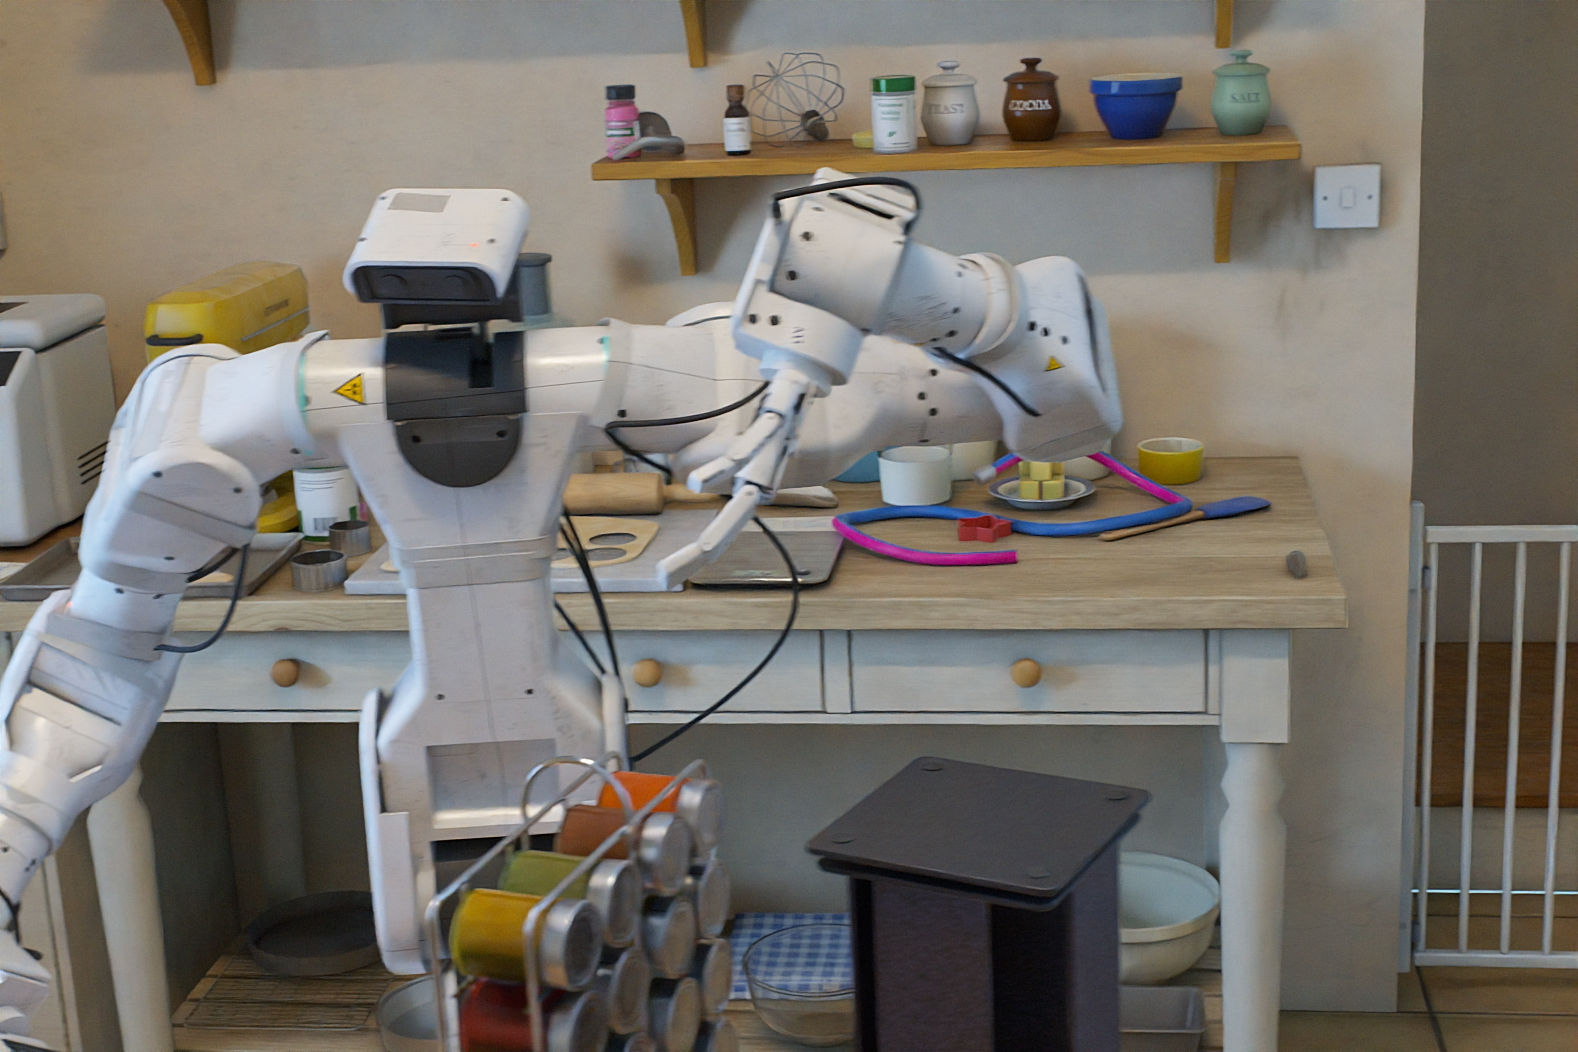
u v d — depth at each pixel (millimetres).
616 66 3243
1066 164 2981
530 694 1889
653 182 3281
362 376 1791
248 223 3376
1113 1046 1561
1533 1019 3431
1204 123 3159
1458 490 4474
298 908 3462
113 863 2950
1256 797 2725
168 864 3403
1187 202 3191
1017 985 1552
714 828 1578
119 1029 3230
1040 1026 1551
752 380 1842
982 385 1811
